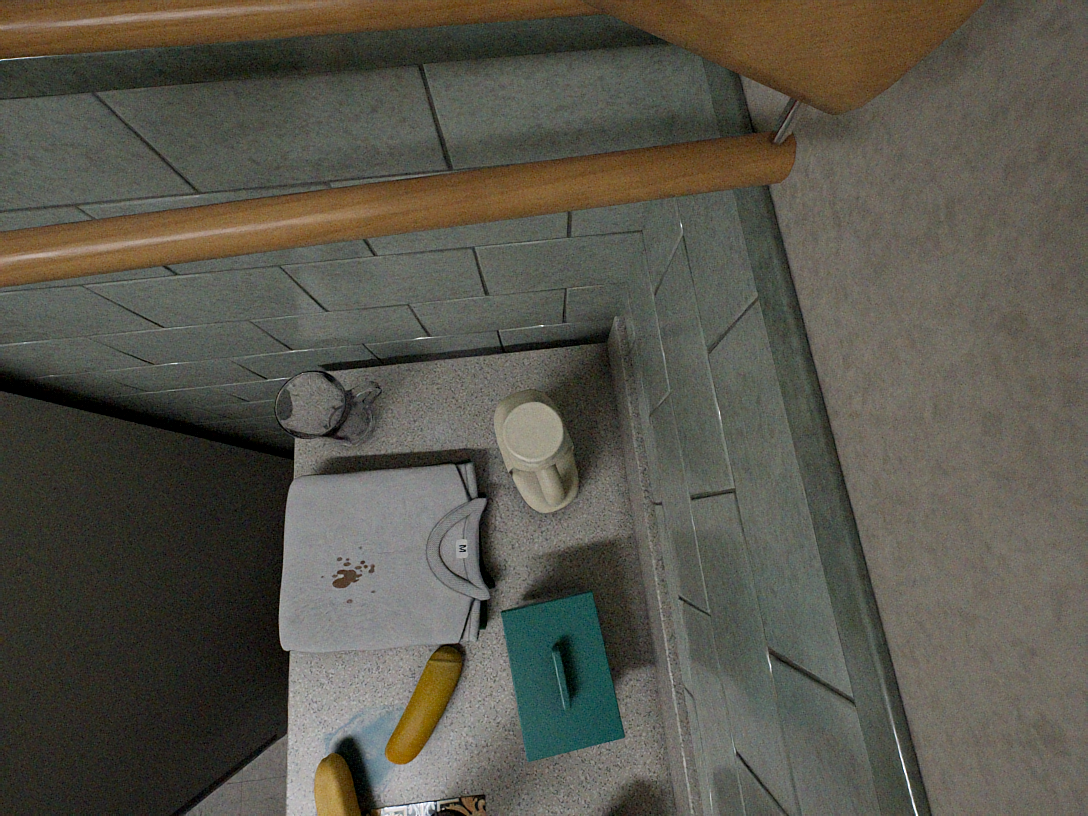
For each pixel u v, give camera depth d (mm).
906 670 170
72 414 700
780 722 272
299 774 551
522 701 489
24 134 292
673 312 389
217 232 96
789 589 243
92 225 95
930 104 136
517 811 542
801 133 198
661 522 514
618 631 589
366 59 267
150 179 336
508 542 615
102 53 248
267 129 307
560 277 536
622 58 286
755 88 231
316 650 545
